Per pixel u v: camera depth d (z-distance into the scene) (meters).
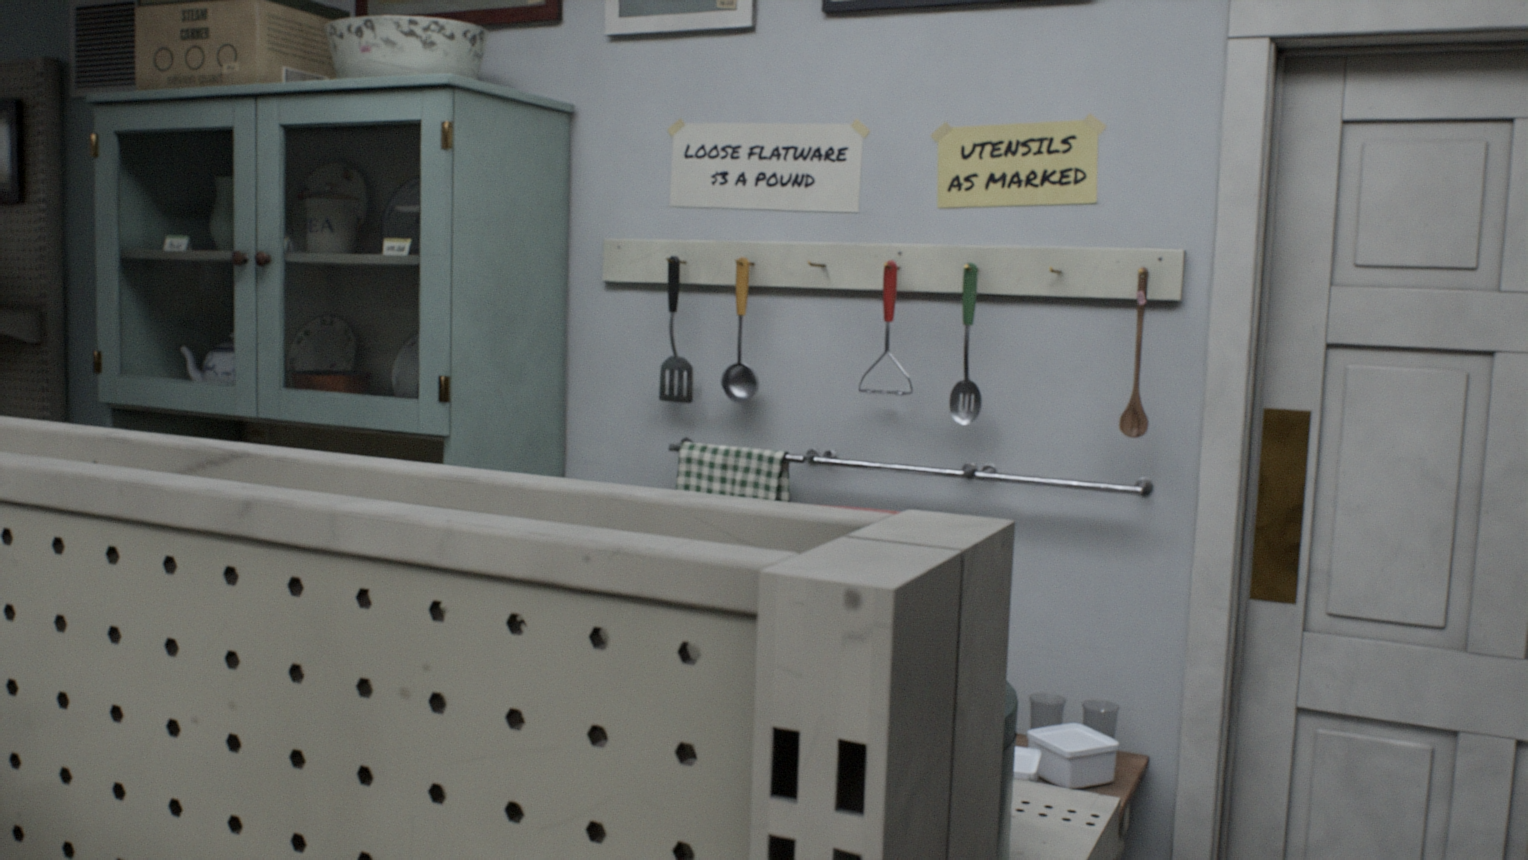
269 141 2.661
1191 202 2.317
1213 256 2.298
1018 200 2.446
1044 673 2.500
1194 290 2.327
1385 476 2.299
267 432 3.269
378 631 0.363
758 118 2.658
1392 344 2.272
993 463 2.509
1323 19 2.186
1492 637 2.242
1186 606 2.378
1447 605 2.276
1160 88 2.323
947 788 0.334
